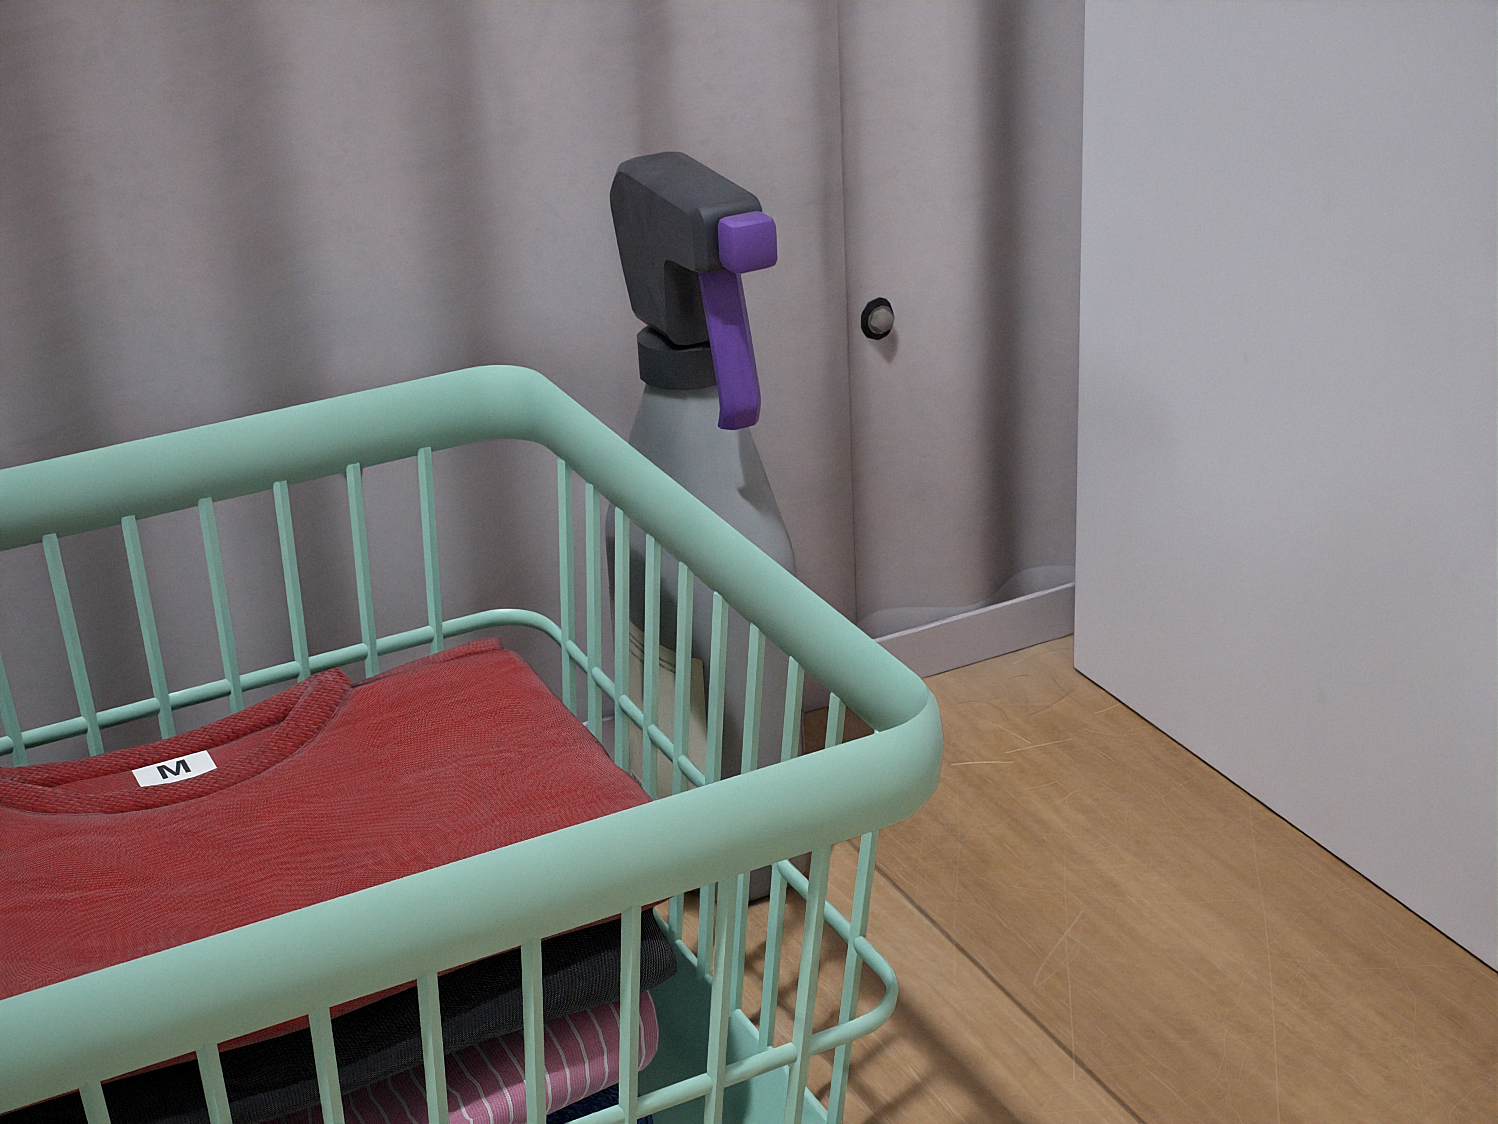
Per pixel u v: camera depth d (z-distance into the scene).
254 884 0.667
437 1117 0.560
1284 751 0.882
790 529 0.954
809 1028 0.608
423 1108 0.658
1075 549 1.037
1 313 0.771
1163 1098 0.750
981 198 0.934
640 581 0.824
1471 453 0.749
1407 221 0.750
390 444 0.808
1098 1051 0.773
